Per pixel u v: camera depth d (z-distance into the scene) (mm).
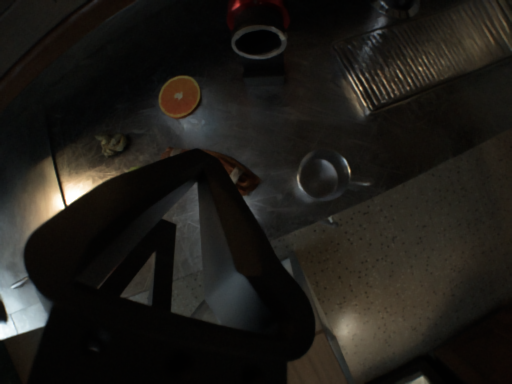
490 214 1074
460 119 337
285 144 389
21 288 481
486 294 1073
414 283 1160
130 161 433
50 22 248
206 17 410
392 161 362
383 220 1192
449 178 1125
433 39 321
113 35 436
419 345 1146
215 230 66
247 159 399
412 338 1155
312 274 1252
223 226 63
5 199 489
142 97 429
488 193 1076
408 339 1159
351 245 1219
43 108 467
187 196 415
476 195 1092
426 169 352
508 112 318
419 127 352
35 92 459
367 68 362
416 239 1161
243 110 400
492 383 701
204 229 73
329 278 1237
